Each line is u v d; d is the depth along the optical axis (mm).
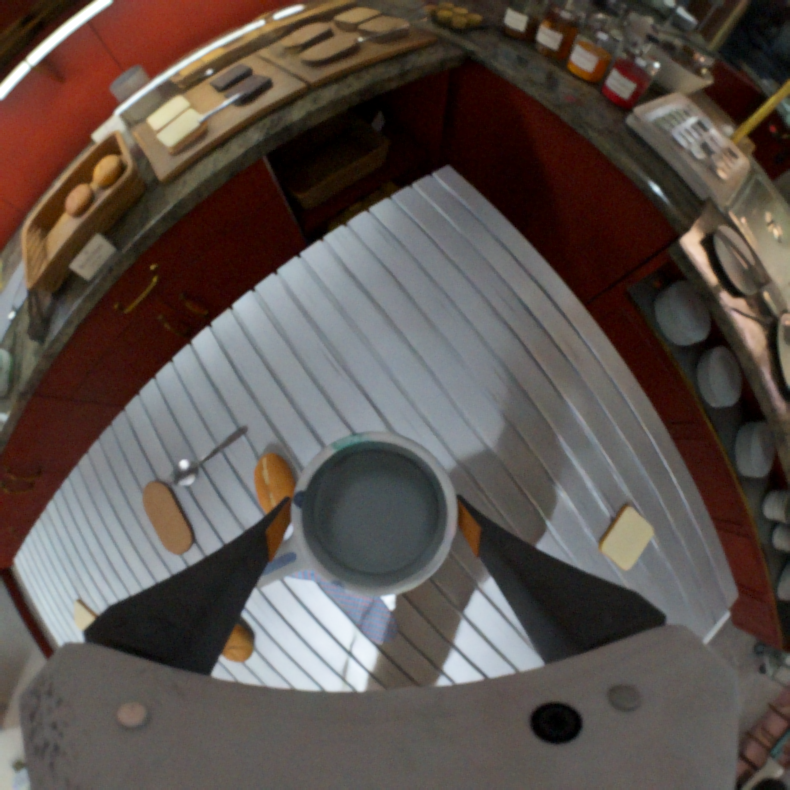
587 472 503
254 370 518
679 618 464
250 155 491
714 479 856
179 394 511
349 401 513
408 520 215
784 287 510
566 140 605
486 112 719
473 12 559
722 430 760
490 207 559
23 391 424
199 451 500
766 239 524
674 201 476
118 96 398
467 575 494
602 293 907
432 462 147
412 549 206
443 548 134
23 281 442
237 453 501
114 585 462
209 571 77
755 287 479
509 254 560
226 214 606
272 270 903
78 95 351
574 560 496
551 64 524
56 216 448
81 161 406
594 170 609
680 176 485
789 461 471
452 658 463
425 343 525
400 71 504
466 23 543
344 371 519
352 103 524
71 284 442
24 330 431
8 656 667
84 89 352
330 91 494
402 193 560
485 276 541
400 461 225
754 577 789
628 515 482
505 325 543
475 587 481
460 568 494
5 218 412
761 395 501
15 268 452
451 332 528
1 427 404
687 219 471
